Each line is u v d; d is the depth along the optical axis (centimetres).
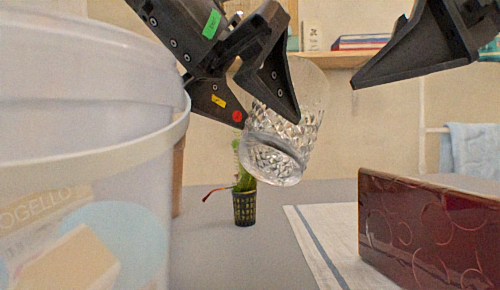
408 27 21.2
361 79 24.2
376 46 124.8
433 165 150.7
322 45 128.2
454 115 150.3
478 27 18.6
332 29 145.5
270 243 41.1
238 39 23.0
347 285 29.5
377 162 149.2
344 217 50.8
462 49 19.6
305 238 42.1
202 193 74.7
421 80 125.4
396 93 148.4
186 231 47.3
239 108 32.6
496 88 151.0
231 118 31.9
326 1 144.8
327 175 148.1
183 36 23.0
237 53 23.7
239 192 48.5
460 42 19.4
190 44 23.3
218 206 61.7
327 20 145.2
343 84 146.8
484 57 126.8
